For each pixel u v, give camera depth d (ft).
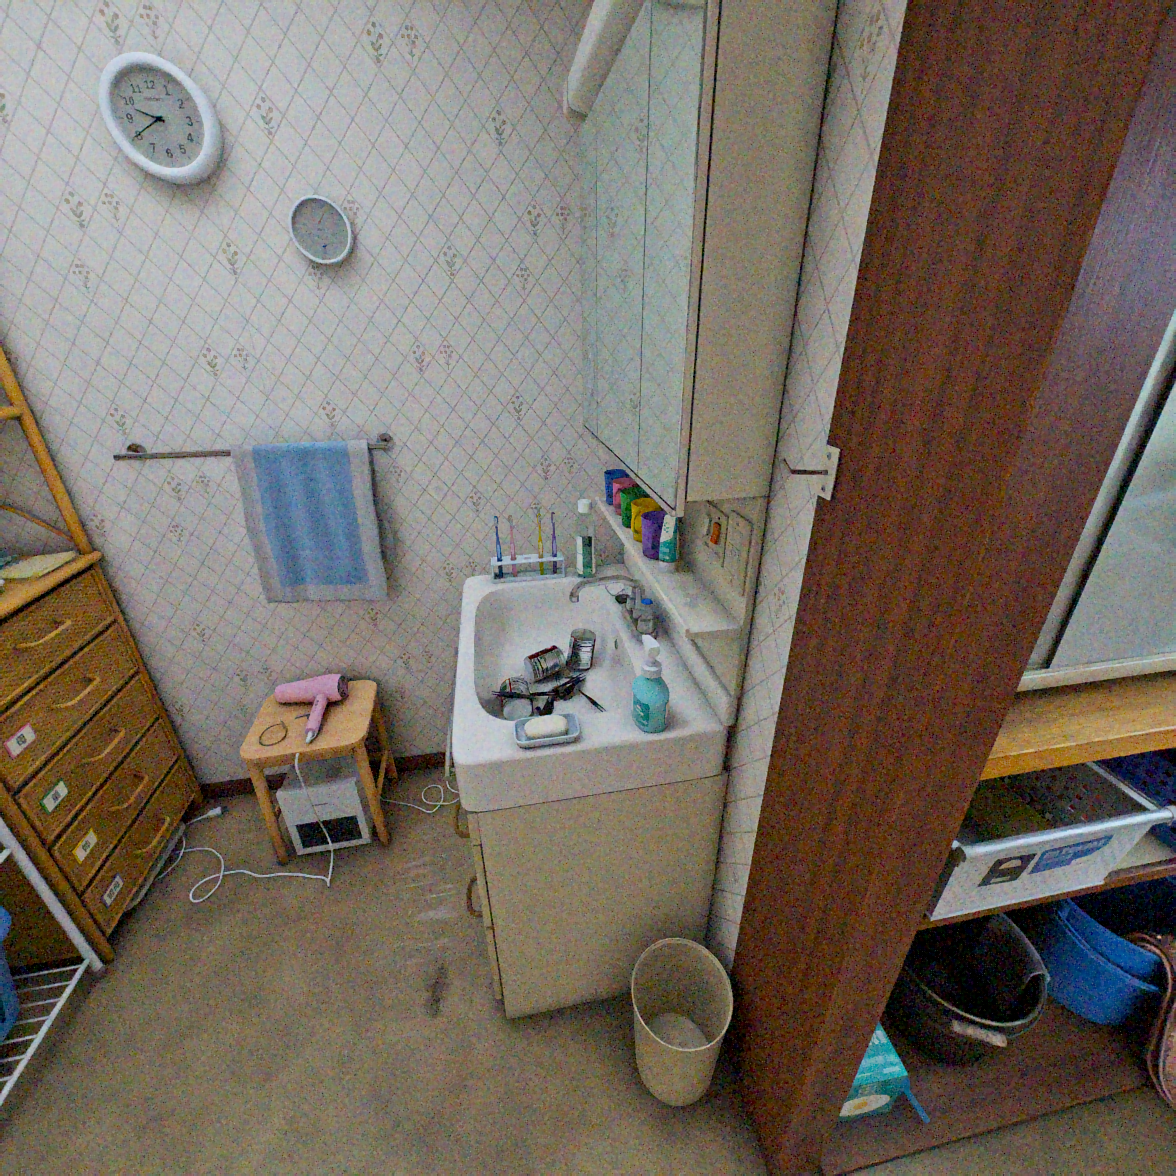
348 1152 3.344
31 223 3.648
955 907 2.287
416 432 4.674
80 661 4.319
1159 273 1.177
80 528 4.423
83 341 3.974
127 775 4.723
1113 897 4.174
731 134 1.867
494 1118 3.482
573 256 4.323
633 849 3.415
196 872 5.081
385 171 3.876
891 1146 3.301
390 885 4.946
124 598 4.820
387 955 4.394
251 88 3.564
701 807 3.364
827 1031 2.478
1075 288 1.156
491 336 4.461
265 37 3.474
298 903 4.798
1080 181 1.119
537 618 4.959
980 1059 3.687
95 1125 3.468
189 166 3.575
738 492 2.461
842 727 2.105
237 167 3.719
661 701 2.964
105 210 3.688
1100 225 1.107
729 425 2.316
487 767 2.887
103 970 4.250
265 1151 3.351
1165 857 2.552
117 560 4.671
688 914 3.829
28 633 3.874
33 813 3.775
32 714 3.848
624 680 3.954
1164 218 1.126
